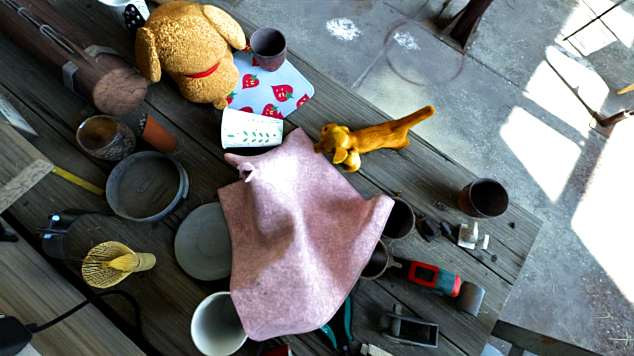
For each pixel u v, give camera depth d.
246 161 0.447
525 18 1.875
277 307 0.370
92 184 0.509
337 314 0.477
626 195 1.532
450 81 1.679
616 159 1.596
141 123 0.460
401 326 0.478
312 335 0.465
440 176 0.566
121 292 0.428
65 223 0.406
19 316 0.317
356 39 1.723
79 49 0.467
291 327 0.376
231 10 0.654
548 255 1.404
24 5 0.486
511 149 1.569
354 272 0.430
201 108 0.574
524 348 0.459
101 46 0.486
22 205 0.494
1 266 0.361
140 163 0.526
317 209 0.517
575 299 1.349
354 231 0.464
